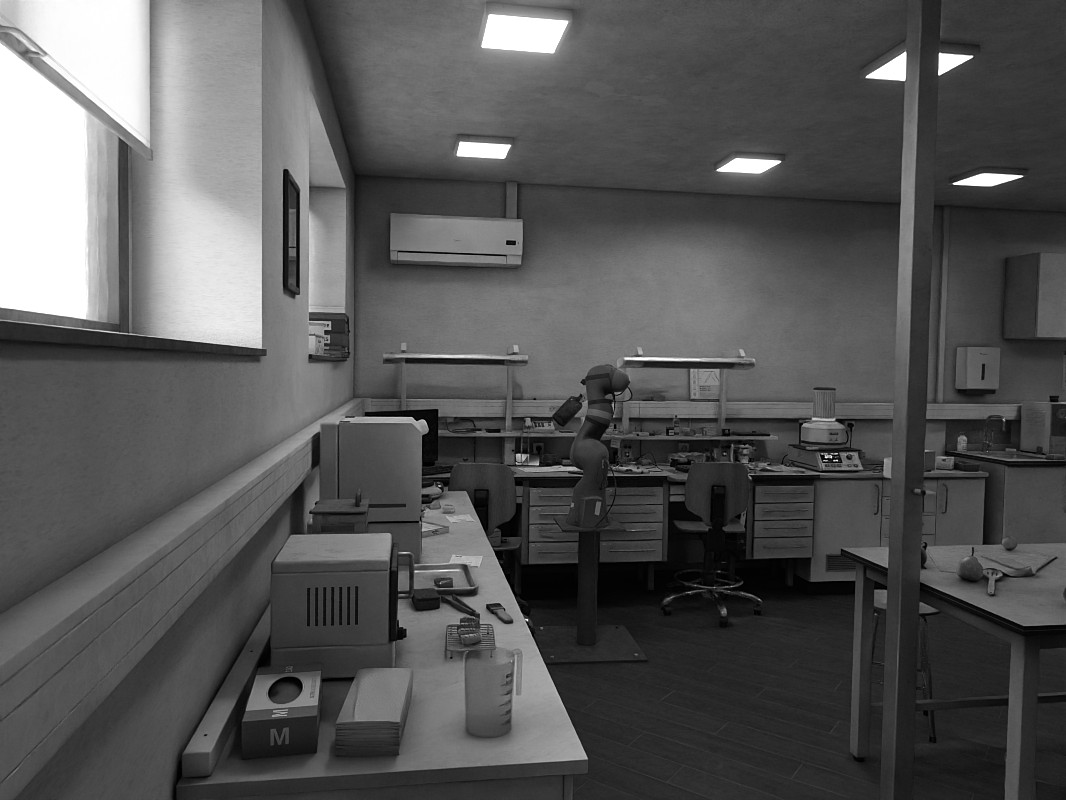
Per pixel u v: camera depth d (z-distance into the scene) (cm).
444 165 474.9
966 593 239.0
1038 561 277.4
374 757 129.8
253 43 186.5
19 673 60.1
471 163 469.2
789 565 523.8
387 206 506.7
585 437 409.4
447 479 456.5
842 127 389.0
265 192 192.9
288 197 220.6
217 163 186.4
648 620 455.2
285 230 220.7
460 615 204.3
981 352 565.5
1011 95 340.7
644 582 535.8
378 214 506.1
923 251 244.8
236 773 124.1
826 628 445.9
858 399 564.3
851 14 265.7
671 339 540.5
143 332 185.5
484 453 523.7
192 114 185.0
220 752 129.5
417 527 249.0
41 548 76.4
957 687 365.0
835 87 334.3
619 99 353.4
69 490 82.6
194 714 132.3
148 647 90.1
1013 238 578.0
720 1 257.8
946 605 246.7
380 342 509.8
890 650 253.4
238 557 165.7
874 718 331.0
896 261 564.2
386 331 510.1
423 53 304.6
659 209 535.1
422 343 514.1
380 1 261.5
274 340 207.7
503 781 129.6
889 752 253.5
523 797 130.2
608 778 279.4
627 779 278.9
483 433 500.4
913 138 244.1
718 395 543.3
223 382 150.9
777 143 418.1
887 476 256.1
